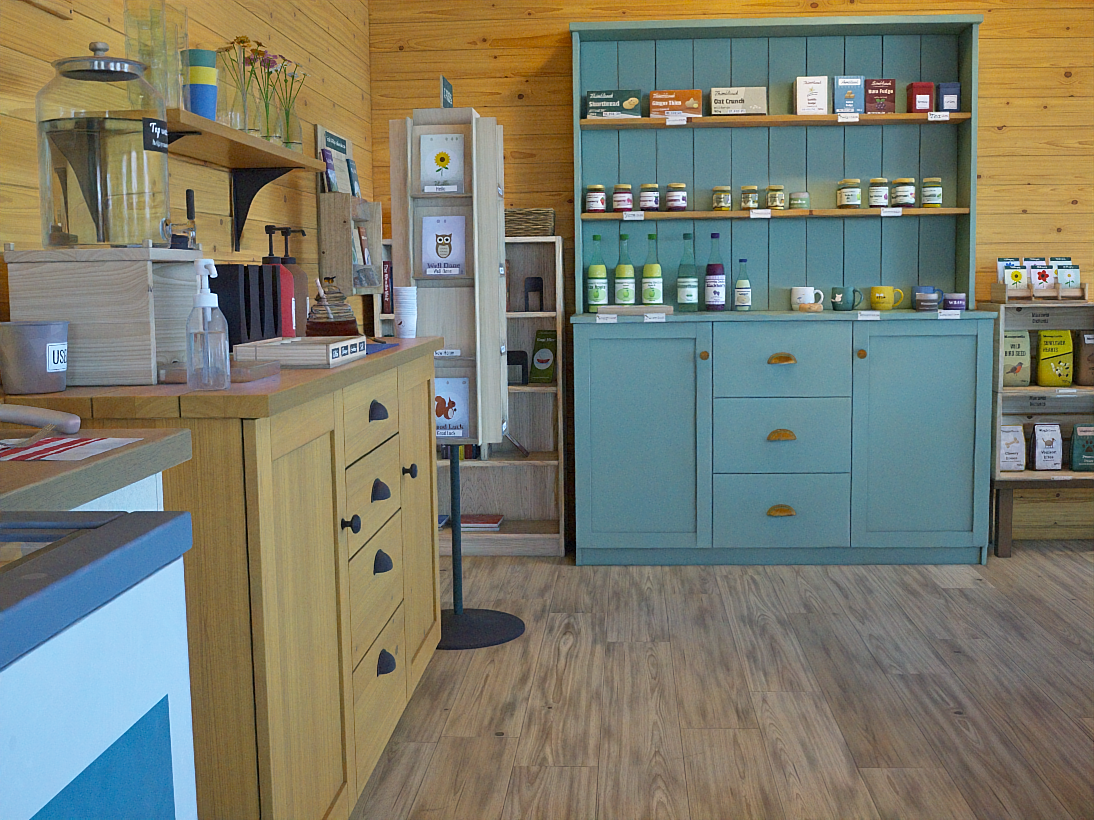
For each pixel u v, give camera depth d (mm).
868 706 2972
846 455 4353
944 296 4338
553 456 4706
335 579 2156
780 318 4304
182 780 900
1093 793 2442
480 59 4726
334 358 2146
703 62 4658
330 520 2125
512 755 2704
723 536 4412
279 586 1810
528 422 4846
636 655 3409
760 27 4449
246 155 2744
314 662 2007
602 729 2853
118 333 1821
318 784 2022
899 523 4375
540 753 2714
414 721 2921
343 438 2194
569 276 4794
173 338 2031
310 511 1992
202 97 2502
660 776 2578
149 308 1815
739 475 4385
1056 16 4576
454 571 3652
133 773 808
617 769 2618
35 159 2045
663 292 4761
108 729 772
